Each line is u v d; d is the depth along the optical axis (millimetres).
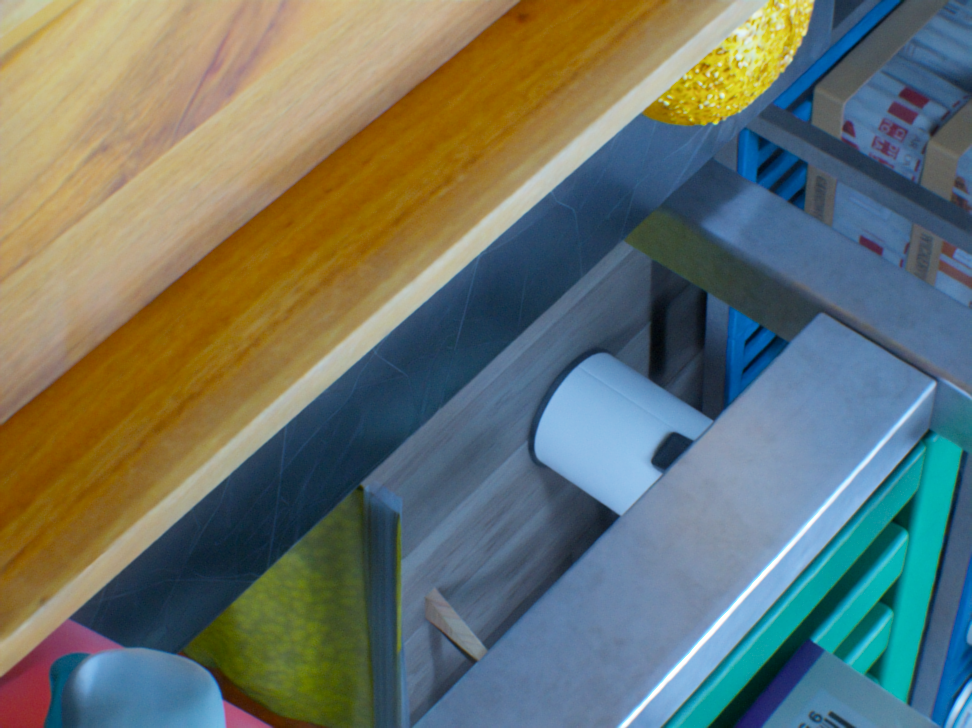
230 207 469
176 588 555
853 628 749
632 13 515
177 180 448
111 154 426
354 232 473
